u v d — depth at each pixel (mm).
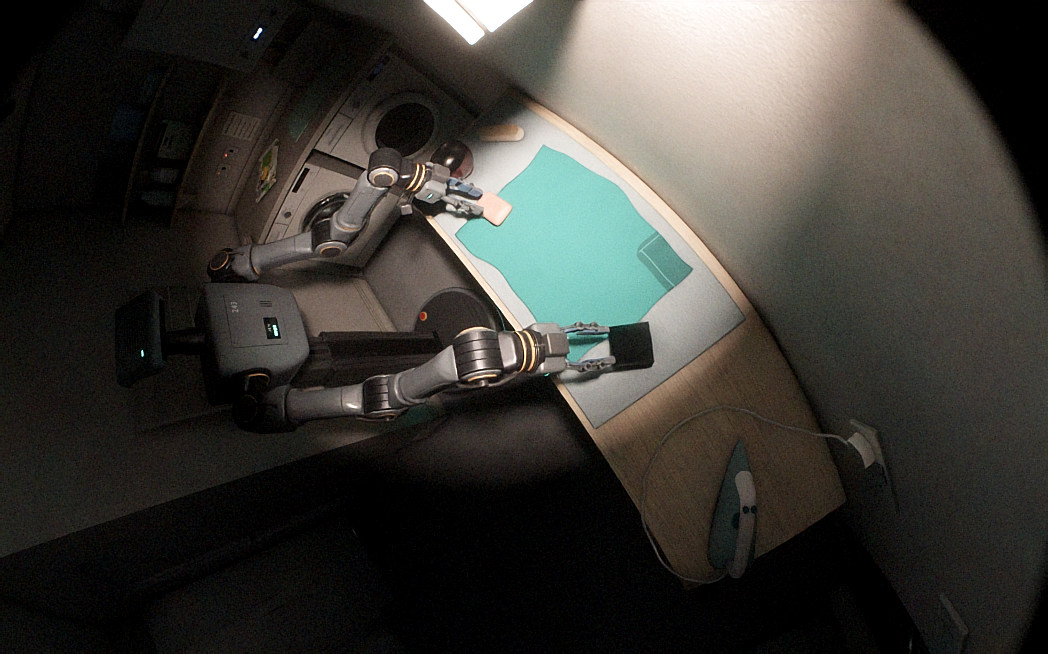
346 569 2500
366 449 1628
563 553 1786
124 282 808
